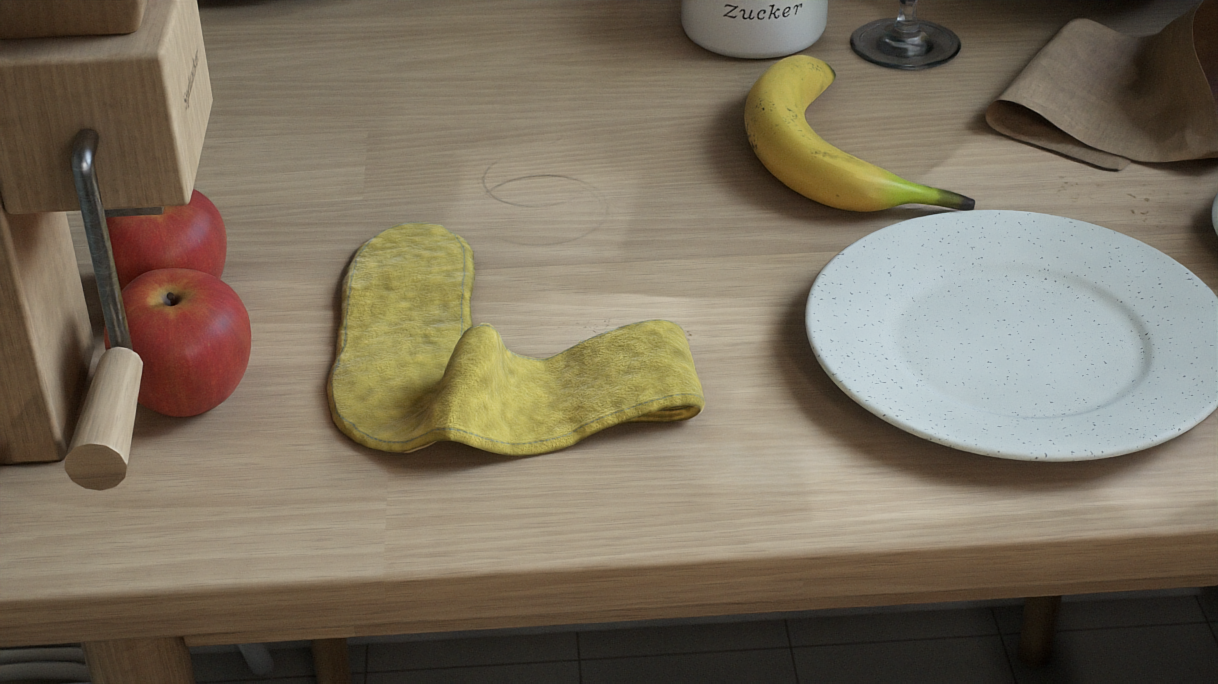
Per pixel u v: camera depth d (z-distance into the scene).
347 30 1.177
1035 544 0.782
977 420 0.825
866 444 0.832
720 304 0.923
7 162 0.741
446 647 1.765
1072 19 1.143
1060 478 0.811
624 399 0.837
